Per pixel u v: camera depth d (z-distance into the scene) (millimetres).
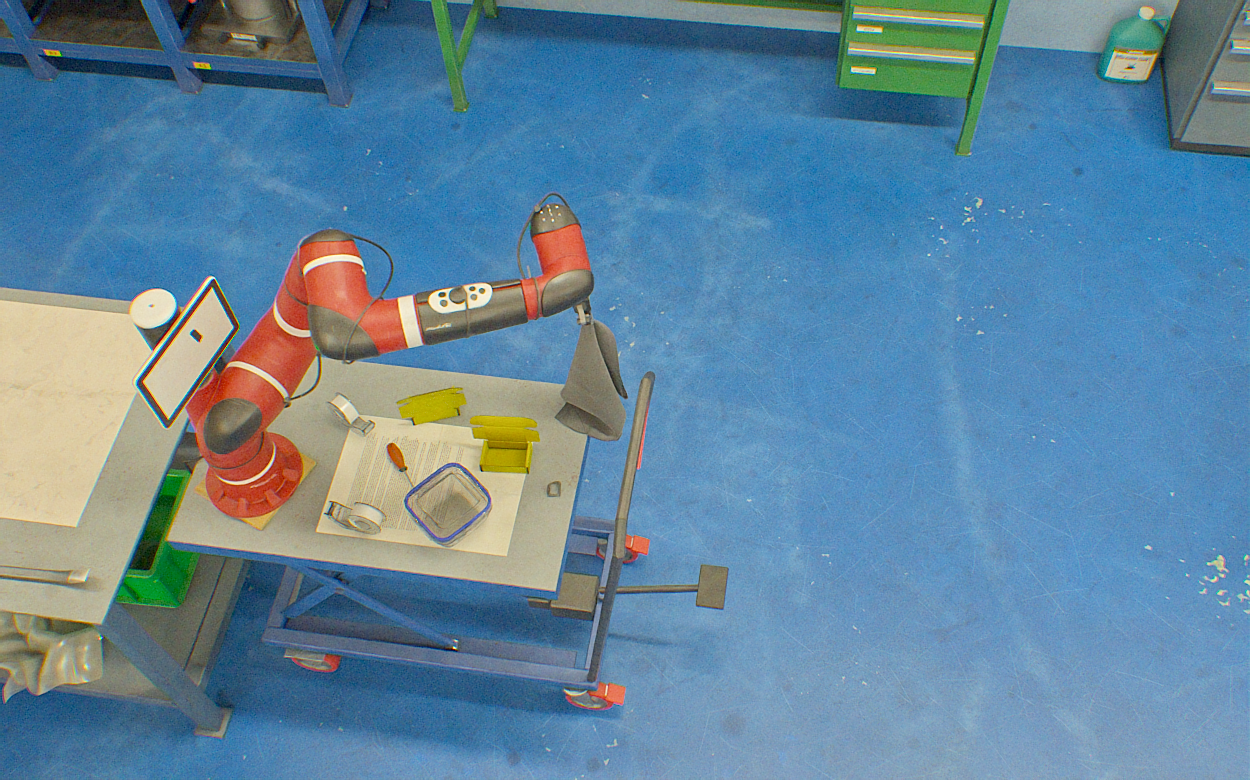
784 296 3897
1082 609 3283
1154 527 3410
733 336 3817
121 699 3048
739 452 3585
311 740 3152
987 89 4383
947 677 3191
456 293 2064
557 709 3176
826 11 4429
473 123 4370
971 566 3362
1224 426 3582
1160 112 4293
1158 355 3727
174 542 2595
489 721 3164
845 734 3117
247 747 3147
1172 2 4244
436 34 4638
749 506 3486
